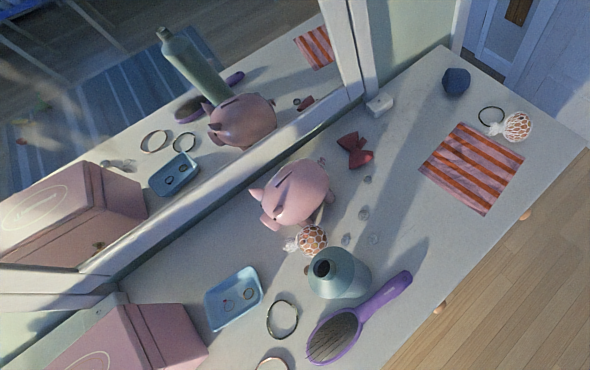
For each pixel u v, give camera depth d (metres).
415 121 0.506
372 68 0.455
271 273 0.402
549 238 1.174
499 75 1.618
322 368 0.344
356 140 0.472
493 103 0.510
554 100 1.332
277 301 0.381
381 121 0.513
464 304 1.087
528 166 0.446
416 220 0.420
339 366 0.343
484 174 0.445
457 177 0.446
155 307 0.342
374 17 0.439
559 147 0.457
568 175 1.296
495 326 1.044
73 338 0.385
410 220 0.421
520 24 1.328
